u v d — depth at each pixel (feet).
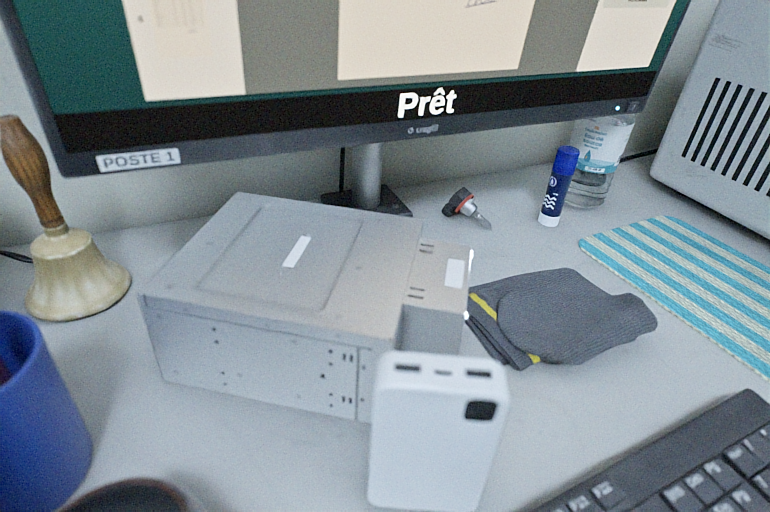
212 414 1.103
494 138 2.214
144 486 0.785
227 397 1.143
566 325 1.342
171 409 1.107
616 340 1.267
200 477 0.980
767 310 1.525
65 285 1.296
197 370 1.123
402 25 1.135
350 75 1.158
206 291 1.040
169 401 1.125
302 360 1.031
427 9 1.136
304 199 1.979
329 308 1.009
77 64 0.921
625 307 1.358
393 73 1.200
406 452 0.838
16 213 1.565
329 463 1.022
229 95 1.071
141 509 0.848
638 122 2.559
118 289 1.388
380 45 1.142
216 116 1.086
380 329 0.967
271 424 1.091
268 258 1.152
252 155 1.185
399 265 1.149
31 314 1.310
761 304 1.548
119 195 1.667
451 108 1.335
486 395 0.741
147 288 1.027
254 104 1.105
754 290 1.609
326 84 1.147
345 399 1.077
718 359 1.344
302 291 1.060
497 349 1.300
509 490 0.996
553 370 1.274
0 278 1.445
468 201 1.829
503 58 1.305
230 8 0.968
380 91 1.215
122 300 1.397
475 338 1.355
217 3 0.954
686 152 2.025
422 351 1.106
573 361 1.228
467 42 1.231
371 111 1.239
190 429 1.068
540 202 2.049
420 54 1.199
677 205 2.102
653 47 1.507
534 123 1.504
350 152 1.946
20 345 0.920
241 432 1.070
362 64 1.153
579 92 1.494
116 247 1.607
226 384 1.138
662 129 2.672
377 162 1.738
